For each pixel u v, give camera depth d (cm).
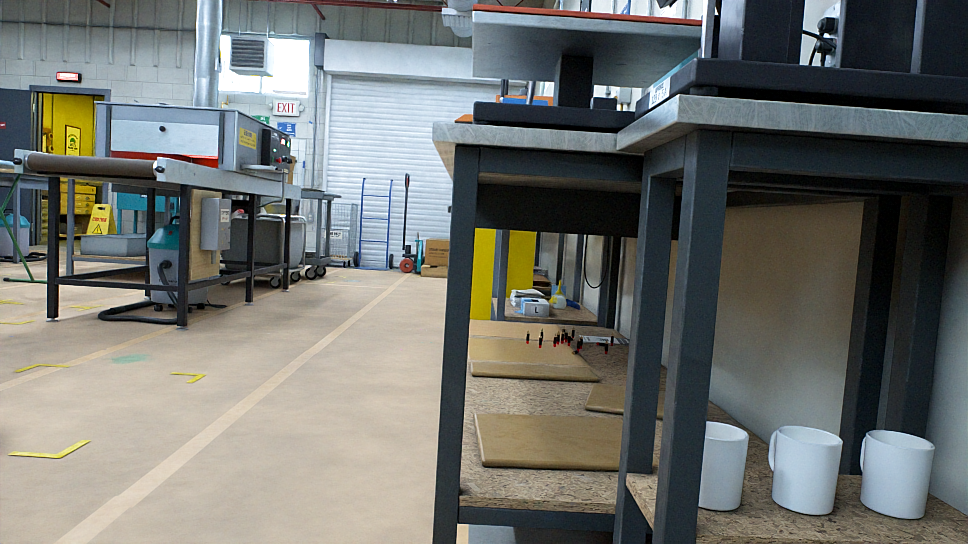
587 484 114.6
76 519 130.0
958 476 90.2
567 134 99.0
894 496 83.0
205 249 348.0
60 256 721.6
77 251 806.4
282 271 552.6
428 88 842.1
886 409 98.0
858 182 91.5
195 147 378.4
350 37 837.7
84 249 528.5
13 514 130.1
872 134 69.2
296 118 844.8
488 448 125.5
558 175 102.5
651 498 85.6
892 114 69.1
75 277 354.0
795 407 136.8
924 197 92.4
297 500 145.9
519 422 143.4
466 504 106.9
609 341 262.4
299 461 169.1
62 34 833.7
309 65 844.9
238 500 143.9
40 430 178.6
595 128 105.3
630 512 94.9
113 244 528.0
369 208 849.2
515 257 412.9
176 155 463.4
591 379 191.6
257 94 847.1
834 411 122.2
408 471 167.0
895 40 90.3
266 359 283.0
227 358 280.2
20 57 833.1
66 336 303.5
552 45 110.3
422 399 235.3
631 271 284.4
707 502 82.6
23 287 457.5
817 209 132.8
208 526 131.1
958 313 92.3
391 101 842.5
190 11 833.2
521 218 195.9
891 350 106.7
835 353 123.1
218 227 347.4
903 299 95.7
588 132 99.1
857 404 105.8
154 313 383.5
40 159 305.3
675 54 110.9
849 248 120.6
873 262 104.0
